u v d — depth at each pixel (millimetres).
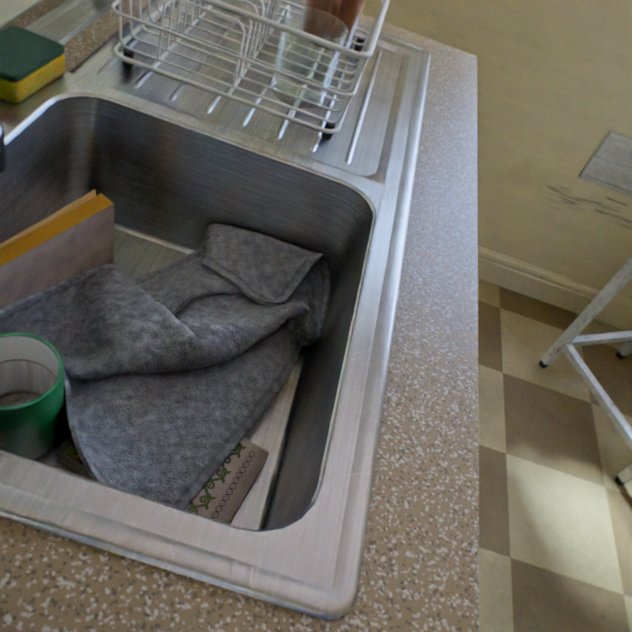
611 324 2202
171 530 383
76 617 339
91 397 596
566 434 1788
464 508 454
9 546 354
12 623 329
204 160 713
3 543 354
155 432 586
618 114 1705
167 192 751
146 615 349
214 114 731
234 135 701
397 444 476
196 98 744
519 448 1704
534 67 1663
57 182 717
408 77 938
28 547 356
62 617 337
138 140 712
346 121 807
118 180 753
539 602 1412
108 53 759
